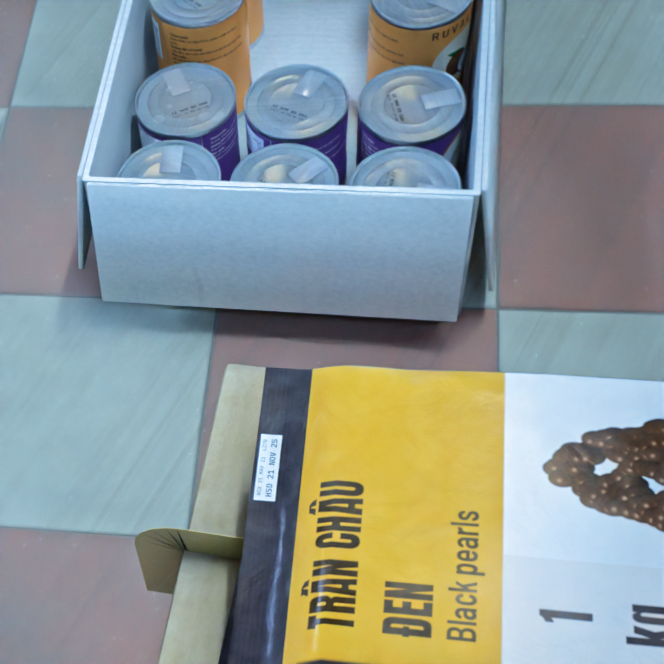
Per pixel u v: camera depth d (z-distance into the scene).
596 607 0.513
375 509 0.551
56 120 1.066
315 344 0.909
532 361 0.873
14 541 0.864
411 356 0.891
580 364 0.866
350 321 0.914
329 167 0.887
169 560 0.666
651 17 1.019
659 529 0.525
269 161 0.899
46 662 0.815
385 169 0.878
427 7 0.908
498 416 0.565
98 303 0.959
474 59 0.945
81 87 1.081
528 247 0.922
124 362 0.927
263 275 0.871
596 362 0.865
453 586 0.527
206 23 0.934
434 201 0.796
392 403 0.576
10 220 1.016
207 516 0.660
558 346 0.876
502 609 0.519
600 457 0.546
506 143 0.976
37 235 1.003
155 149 0.923
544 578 0.523
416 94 0.910
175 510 0.857
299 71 0.940
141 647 0.810
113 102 0.903
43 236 1.002
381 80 0.922
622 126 0.966
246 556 0.573
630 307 0.882
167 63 0.984
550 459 0.550
